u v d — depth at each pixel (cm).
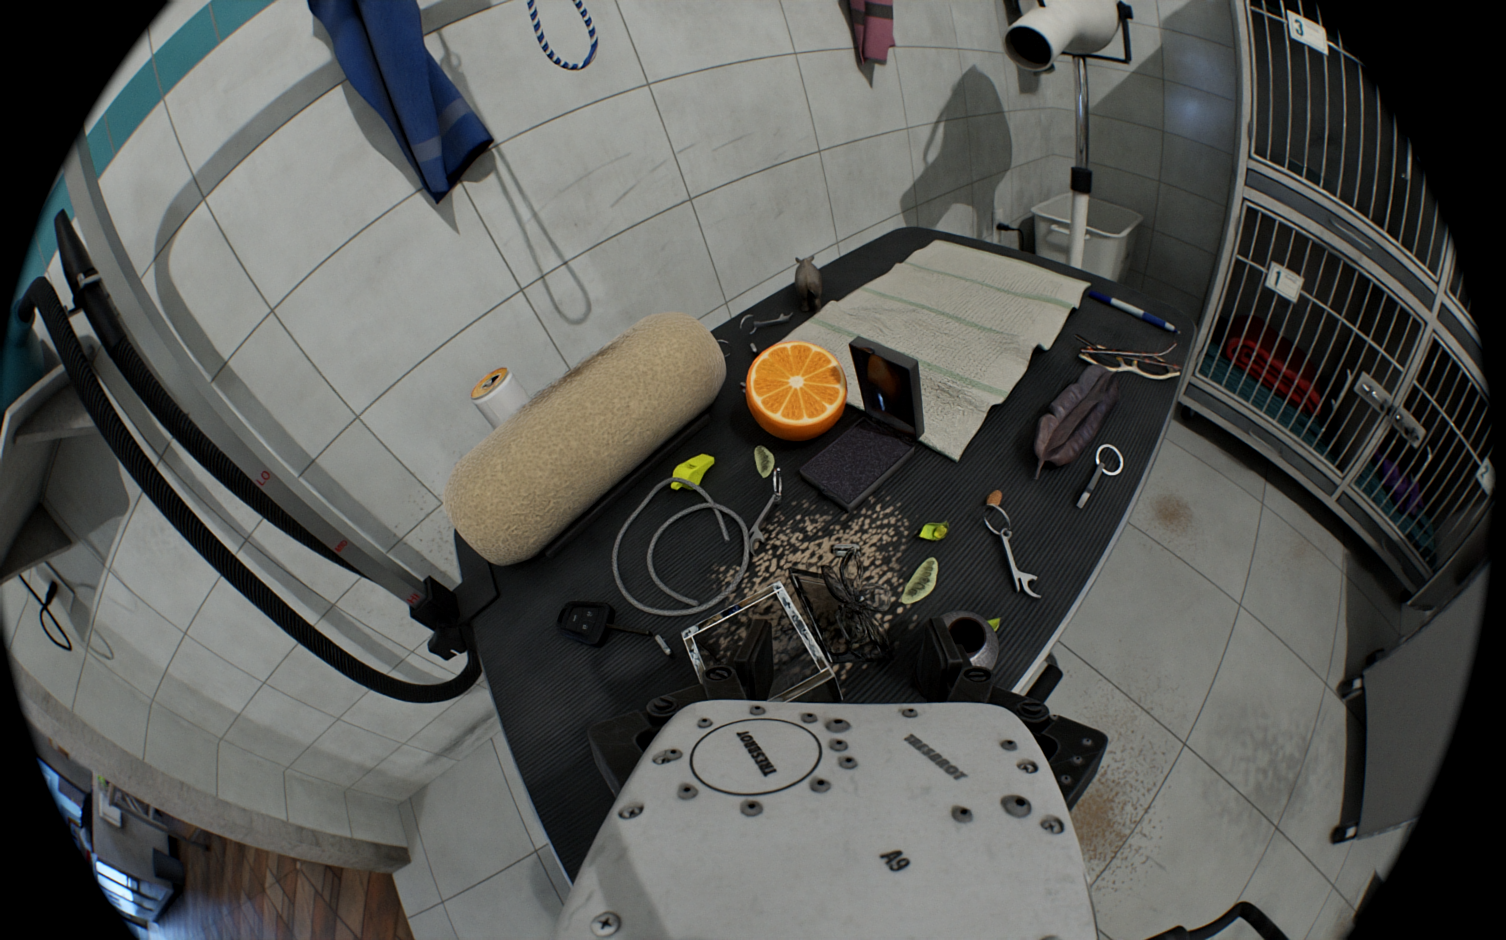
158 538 26.4
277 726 51.2
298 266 31.5
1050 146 109.2
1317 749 26.7
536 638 37.5
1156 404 33.7
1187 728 51.1
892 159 76.8
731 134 56.8
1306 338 59.7
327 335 38.5
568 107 41.8
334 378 41.7
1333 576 44.3
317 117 22.7
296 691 53.0
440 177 34.3
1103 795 52.1
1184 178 74.5
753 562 36.8
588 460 39.3
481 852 73.4
